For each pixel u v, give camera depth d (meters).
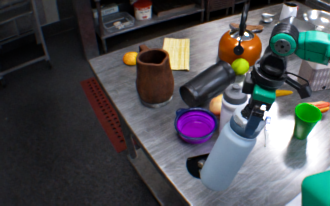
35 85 1.865
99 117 1.784
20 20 2.109
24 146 1.397
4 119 1.497
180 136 0.790
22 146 1.391
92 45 2.234
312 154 0.823
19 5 1.787
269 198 0.676
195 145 0.774
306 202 0.231
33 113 1.638
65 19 2.538
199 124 0.840
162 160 0.708
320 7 1.905
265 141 0.828
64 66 2.140
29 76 1.926
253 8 3.837
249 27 1.411
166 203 1.181
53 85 1.922
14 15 1.660
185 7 2.996
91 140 1.614
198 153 0.753
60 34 2.533
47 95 1.818
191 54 1.148
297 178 0.742
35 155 1.380
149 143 0.744
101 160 1.516
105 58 1.019
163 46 1.145
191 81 0.875
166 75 0.813
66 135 1.585
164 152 0.731
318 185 0.223
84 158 1.490
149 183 1.246
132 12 2.773
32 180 1.237
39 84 1.886
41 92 1.824
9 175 1.190
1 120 1.479
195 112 0.837
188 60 1.096
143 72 0.773
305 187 0.233
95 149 1.568
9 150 1.325
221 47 1.113
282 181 0.727
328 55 0.387
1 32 1.974
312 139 0.875
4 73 1.682
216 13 3.506
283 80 0.433
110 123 1.759
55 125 1.620
